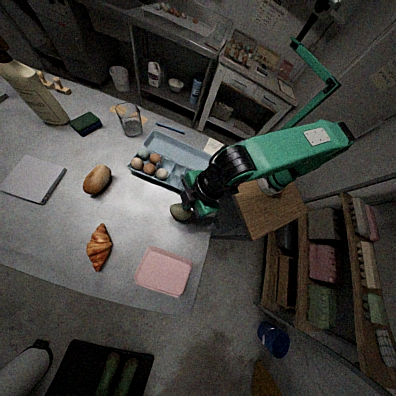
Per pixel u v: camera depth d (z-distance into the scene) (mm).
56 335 765
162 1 1023
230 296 1218
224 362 1003
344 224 964
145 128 521
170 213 438
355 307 560
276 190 725
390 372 483
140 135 504
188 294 373
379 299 529
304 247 1044
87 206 370
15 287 778
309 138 202
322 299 807
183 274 327
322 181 1369
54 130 409
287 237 1293
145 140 462
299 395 792
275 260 1249
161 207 436
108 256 346
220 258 1317
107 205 388
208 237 449
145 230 398
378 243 761
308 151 195
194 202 285
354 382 619
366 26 666
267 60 1196
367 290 616
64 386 683
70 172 385
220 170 189
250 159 190
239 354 1056
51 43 1284
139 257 369
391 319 589
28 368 599
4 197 307
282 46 1121
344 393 634
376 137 943
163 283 307
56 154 388
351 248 687
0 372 567
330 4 308
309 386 768
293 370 901
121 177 429
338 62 807
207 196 235
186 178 286
